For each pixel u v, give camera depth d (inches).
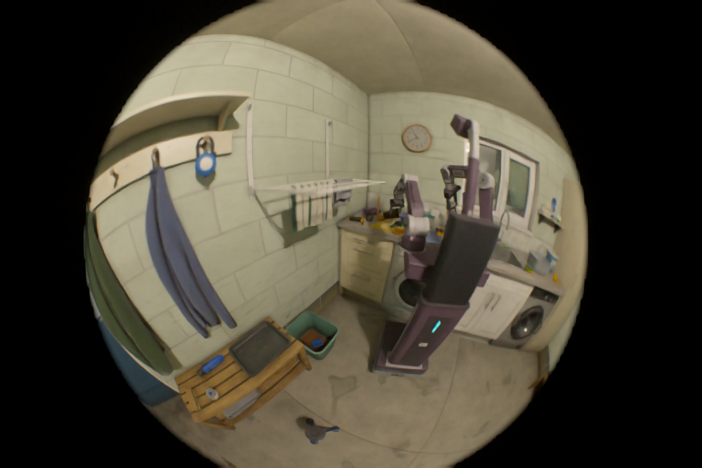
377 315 60.50
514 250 34.40
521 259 28.32
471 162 14.92
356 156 55.44
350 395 31.21
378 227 51.34
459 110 31.82
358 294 68.76
